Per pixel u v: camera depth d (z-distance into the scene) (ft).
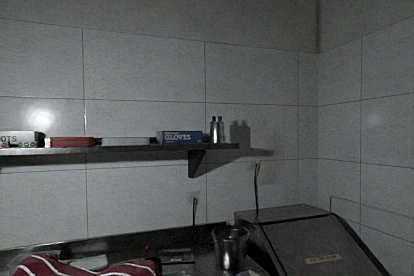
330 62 5.763
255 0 5.535
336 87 5.626
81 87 4.515
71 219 4.521
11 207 4.239
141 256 4.482
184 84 5.094
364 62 5.003
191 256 4.418
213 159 5.329
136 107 4.818
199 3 5.146
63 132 4.446
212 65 5.267
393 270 4.592
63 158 4.456
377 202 4.820
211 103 5.282
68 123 4.466
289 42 5.831
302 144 6.016
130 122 4.792
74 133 4.500
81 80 4.512
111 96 4.675
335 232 4.828
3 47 4.149
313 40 6.037
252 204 5.643
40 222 4.374
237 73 5.447
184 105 5.106
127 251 4.681
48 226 4.413
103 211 4.684
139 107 4.835
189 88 5.129
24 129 4.265
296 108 5.937
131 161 4.816
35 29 4.278
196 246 4.864
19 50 4.216
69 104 4.463
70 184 4.502
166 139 4.308
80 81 4.508
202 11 5.170
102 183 4.666
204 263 4.215
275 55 5.726
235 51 5.419
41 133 4.342
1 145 3.544
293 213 5.233
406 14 4.312
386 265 4.702
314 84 6.079
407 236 4.360
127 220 4.821
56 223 4.450
